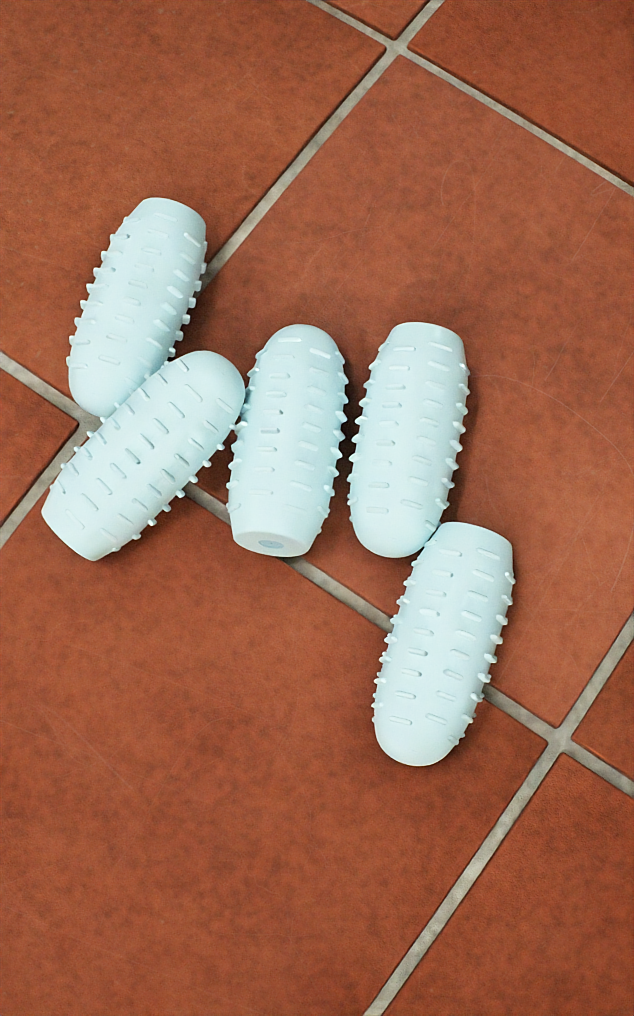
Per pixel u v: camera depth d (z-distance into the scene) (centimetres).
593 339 60.0
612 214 61.7
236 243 61.0
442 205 61.5
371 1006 52.6
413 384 54.8
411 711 51.7
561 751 55.6
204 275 60.6
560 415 59.0
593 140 62.8
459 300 60.3
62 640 55.7
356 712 55.4
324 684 55.6
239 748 54.8
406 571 57.0
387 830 54.2
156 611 56.2
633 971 52.9
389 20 64.1
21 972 52.1
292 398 54.5
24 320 59.3
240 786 54.4
